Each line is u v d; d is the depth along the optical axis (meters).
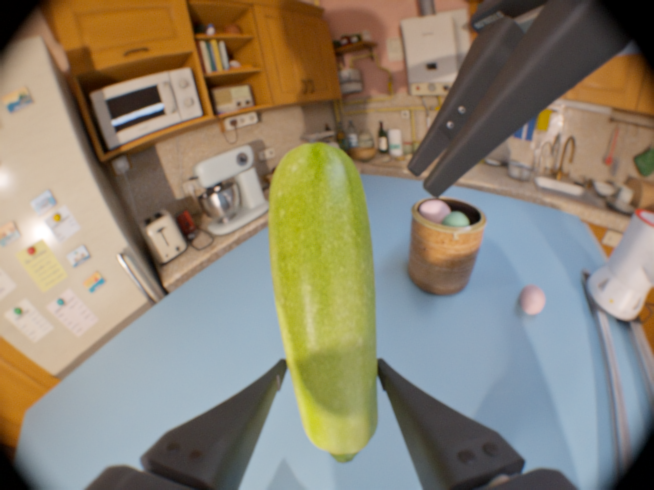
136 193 0.960
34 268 0.318
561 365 0.226
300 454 0.241
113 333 0.556
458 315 0.394
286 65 1.078
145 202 1.017
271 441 0.261
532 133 0.941
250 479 0.208
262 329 0.463
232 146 1.346
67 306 0.414
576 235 0.473
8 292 0.254
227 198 0.899
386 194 0.962
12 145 0.205
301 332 0.094
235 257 0.736
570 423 0.150
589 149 0.719
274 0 0.787
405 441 0.055
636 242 0.171
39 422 0.207
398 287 0.497
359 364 0.091
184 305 0.565
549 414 0.178
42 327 0.342
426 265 0.423
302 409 0.092
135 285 0.610
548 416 0.176
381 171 1.413
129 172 0.892
